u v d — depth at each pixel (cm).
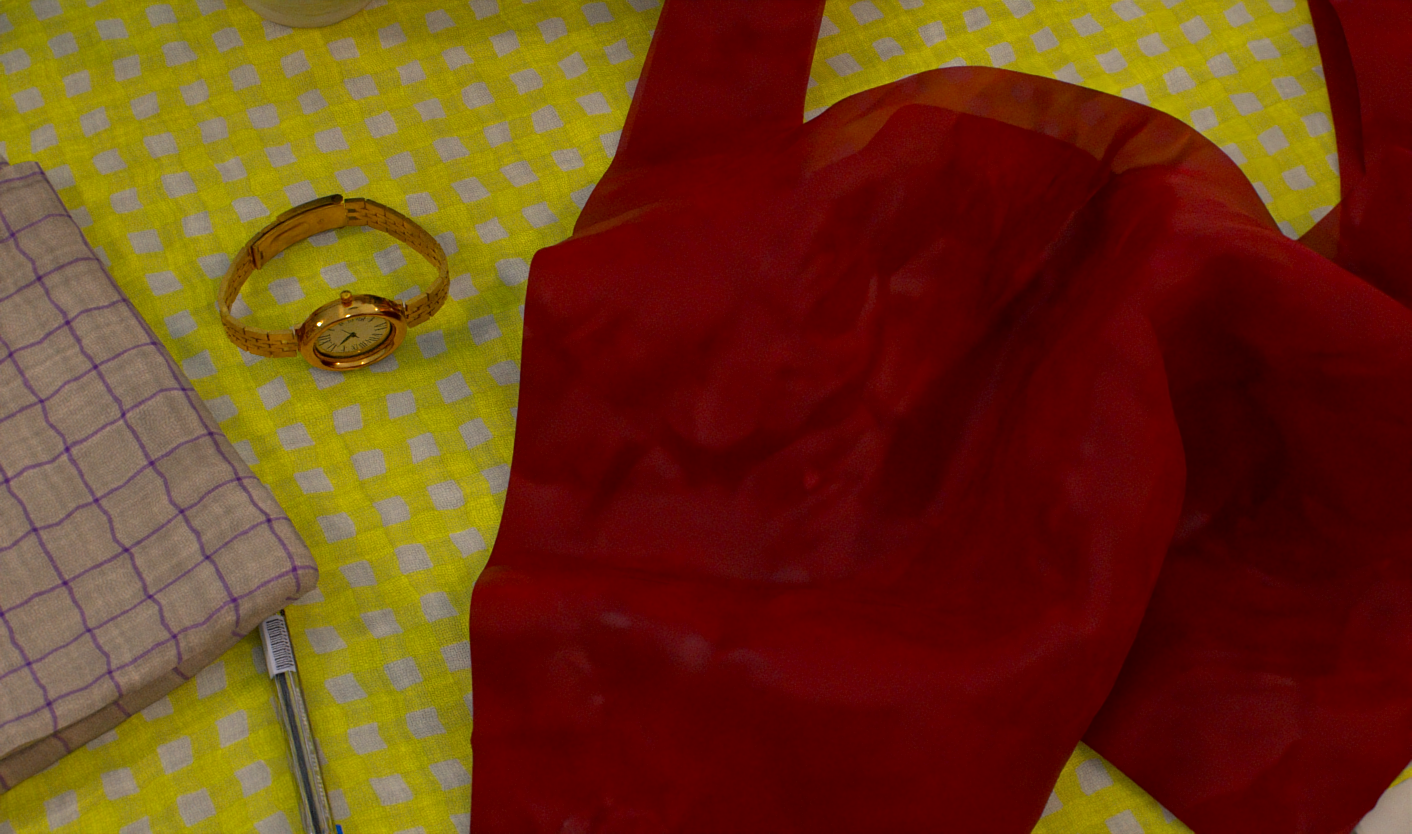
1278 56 86.9
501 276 81.0
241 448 77.5
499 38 85.6
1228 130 85.3
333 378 78.8
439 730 73.3
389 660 74.3
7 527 74.7
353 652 74.3
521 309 80.4
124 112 83.3
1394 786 74.1
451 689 73.9
